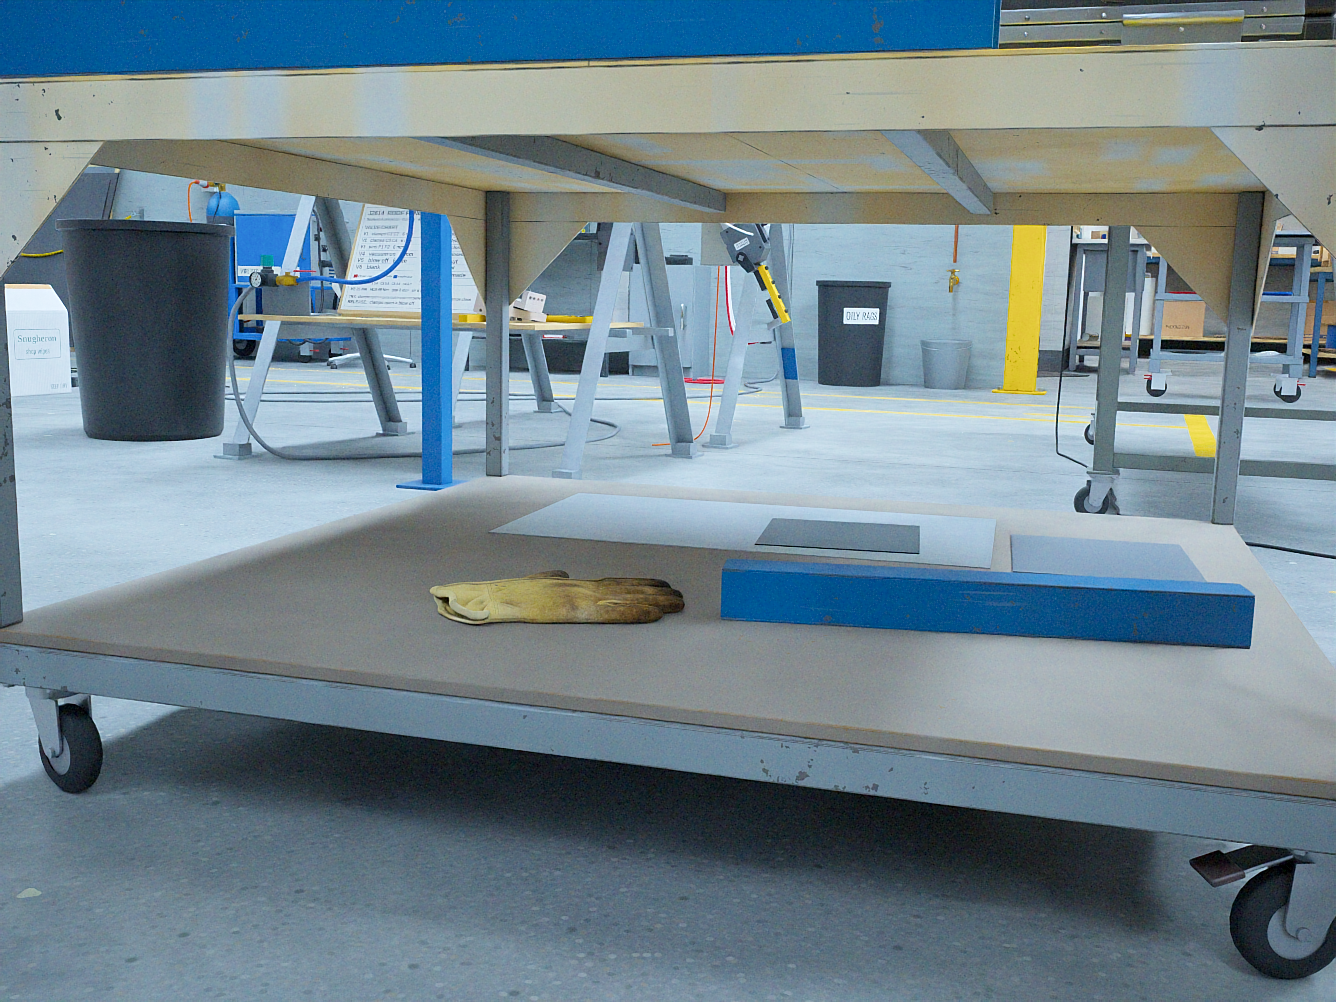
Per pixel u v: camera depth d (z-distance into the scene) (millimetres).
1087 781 904
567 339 7332
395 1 974
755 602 1250
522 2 947
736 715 977
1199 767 887
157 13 1030
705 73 909
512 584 1300
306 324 3684
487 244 2133
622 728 998
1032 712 996
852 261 7275
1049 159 1463
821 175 1718
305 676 1080
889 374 7294
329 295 8428
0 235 1099
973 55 857
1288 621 1304
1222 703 1029
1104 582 1225
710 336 7611
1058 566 1540
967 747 930
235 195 8560
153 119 1039
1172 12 1412
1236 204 1837
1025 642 1200
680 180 1801
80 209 8752
